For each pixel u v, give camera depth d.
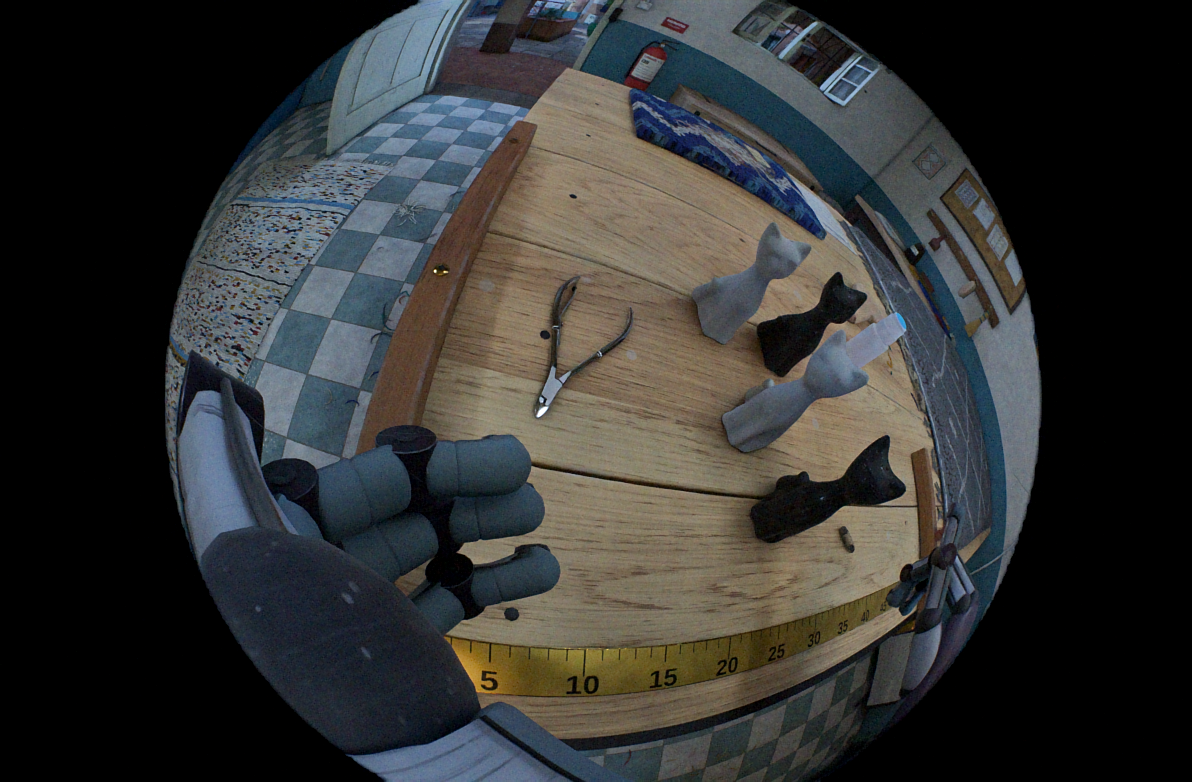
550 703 0.147
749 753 0.794
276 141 1.033
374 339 0.978
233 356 0.705
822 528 0.274
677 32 1.318
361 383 0.914
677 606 0.200
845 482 0.182
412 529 0.074
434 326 0.175
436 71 1.552
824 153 1.957
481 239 0.240
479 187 0.230
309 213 1.010
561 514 0.199
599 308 0.269
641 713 0.160
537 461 0.207
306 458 0.759
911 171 1.542
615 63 1.615
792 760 0.787
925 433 0.485
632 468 0.227
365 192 1.161
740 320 0.283
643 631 0.186
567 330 0.250
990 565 0.723
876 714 0.913
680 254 0.341
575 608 0.179
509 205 0.283
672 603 0.200
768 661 0.201
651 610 0.193
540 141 0.349
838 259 0.583
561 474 0.209
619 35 1.392
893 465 0.374
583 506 0.206
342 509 0.052
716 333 0.300
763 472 0.268
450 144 1.491
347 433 0.845
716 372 0.290
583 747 0.140
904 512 0.353
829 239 0.618
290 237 0.938
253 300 0.796
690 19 1.185
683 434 0.252
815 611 0.236
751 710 0.182
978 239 1.026
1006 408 0.917
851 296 0.242
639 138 0.450
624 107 0.509
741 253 0.397
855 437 0.349
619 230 0.321
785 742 0.847
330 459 0.794
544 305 0.251
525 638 0.162
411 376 0.160
